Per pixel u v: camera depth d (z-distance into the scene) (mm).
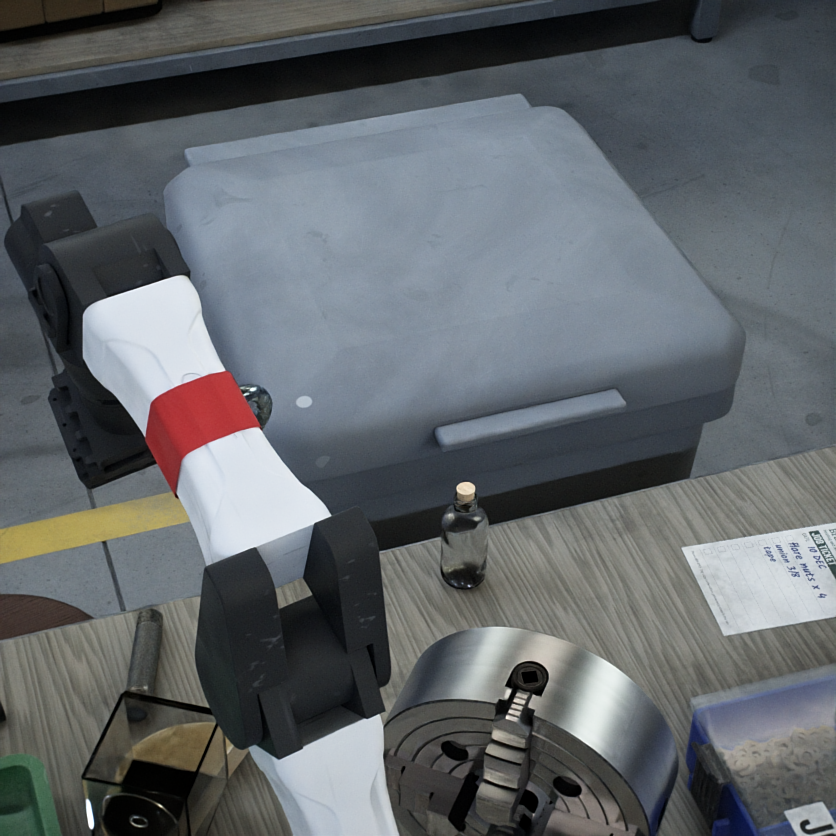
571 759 1108
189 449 912
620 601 1447
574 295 1633
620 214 1753
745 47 3865
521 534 1508
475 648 1151
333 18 3564
